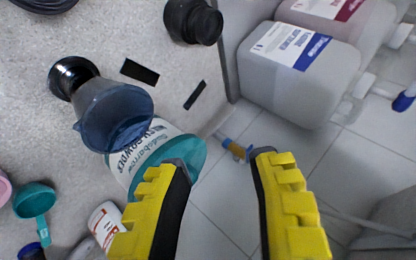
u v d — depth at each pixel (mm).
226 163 577
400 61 610
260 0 482
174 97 439
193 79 454
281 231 70
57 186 344
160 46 349
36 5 176
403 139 506
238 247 473
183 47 386
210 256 476
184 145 324
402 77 584
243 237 480
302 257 62
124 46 304
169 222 93
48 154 305
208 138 584
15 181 290
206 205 534
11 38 214
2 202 274
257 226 485
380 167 488
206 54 443
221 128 634
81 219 426
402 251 268
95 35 269
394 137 513
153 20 316
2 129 248
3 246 329
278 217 74
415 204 312
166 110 442
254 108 643
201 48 422
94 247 496
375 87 400
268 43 479
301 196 77
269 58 457
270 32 494
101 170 396
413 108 536
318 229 67
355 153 515
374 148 511
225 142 574
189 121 527
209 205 532
